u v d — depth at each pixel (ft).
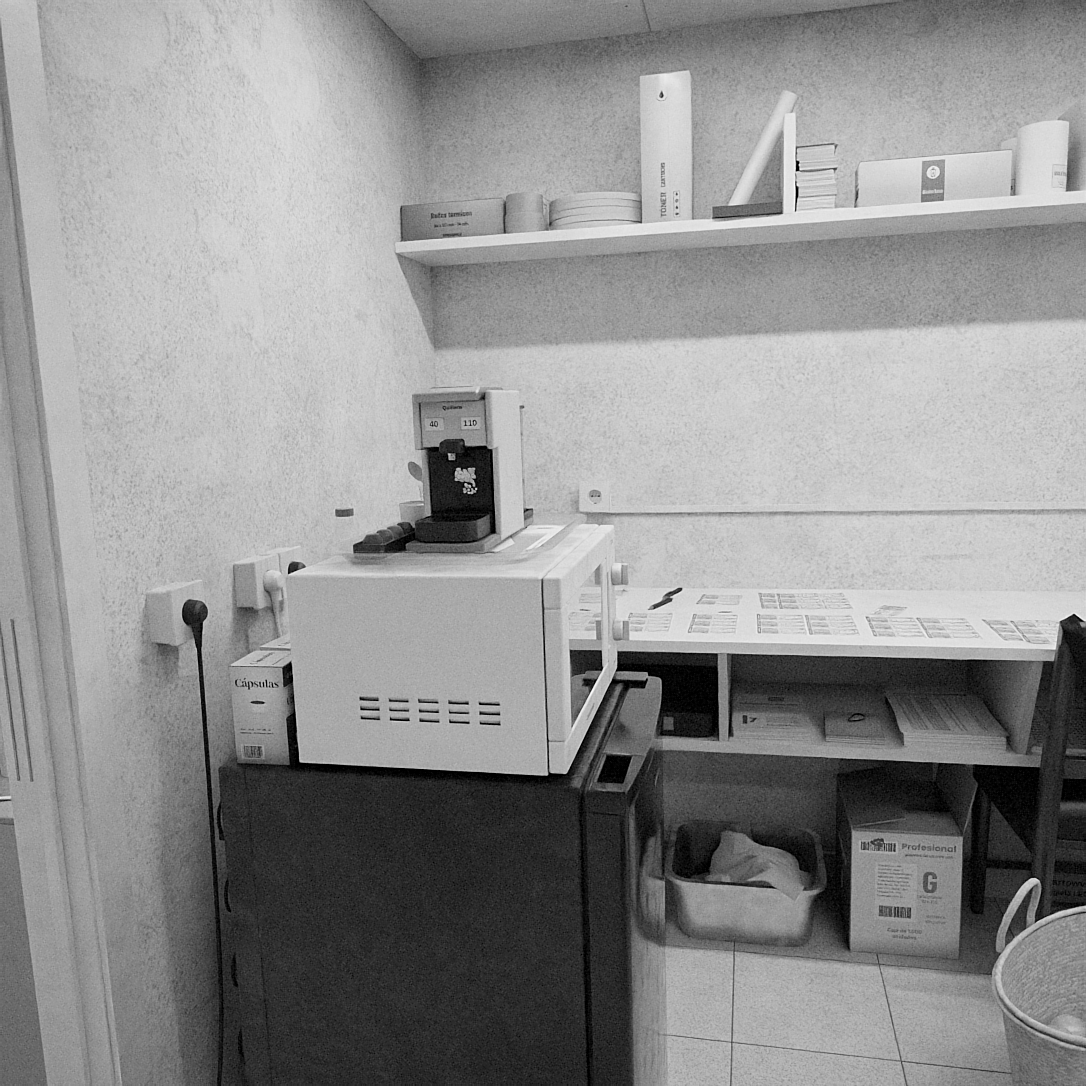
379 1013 4.280
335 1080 4.390
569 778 3.999
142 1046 4.414
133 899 4.351
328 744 4.155
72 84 4.009
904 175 6.813
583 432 8.448
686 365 8.163
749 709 7.415
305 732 4.170
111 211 4.255
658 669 8.255
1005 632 6.570
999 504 7.764
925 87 7.431
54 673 3.974
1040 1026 4.944
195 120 4.901
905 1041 6.388
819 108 7.618
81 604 4.011
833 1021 6.615
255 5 5.497
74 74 4.021
